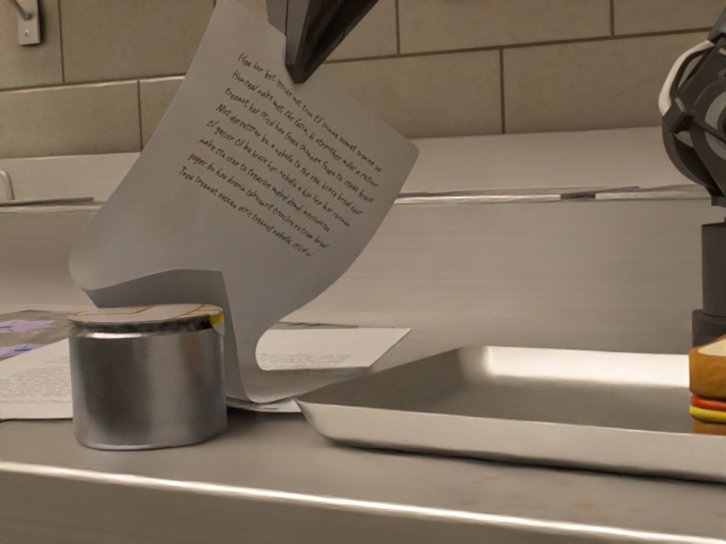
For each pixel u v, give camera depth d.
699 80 0.633
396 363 0.668
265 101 0.567
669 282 0.800
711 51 0.680
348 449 0.470
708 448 0.391
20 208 1.104
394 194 0.640
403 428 0.450
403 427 0.450
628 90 1.058
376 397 0.523
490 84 1.117
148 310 0.512
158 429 0.481
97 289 0.525
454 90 1.135
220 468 0.448
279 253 0.609
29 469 0.467
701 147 0.622
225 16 0.542
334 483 0.421
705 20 1.022
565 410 0.516
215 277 0.521
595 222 0.820
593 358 0.564
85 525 0.455
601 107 1.071
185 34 1.272
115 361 0.479
